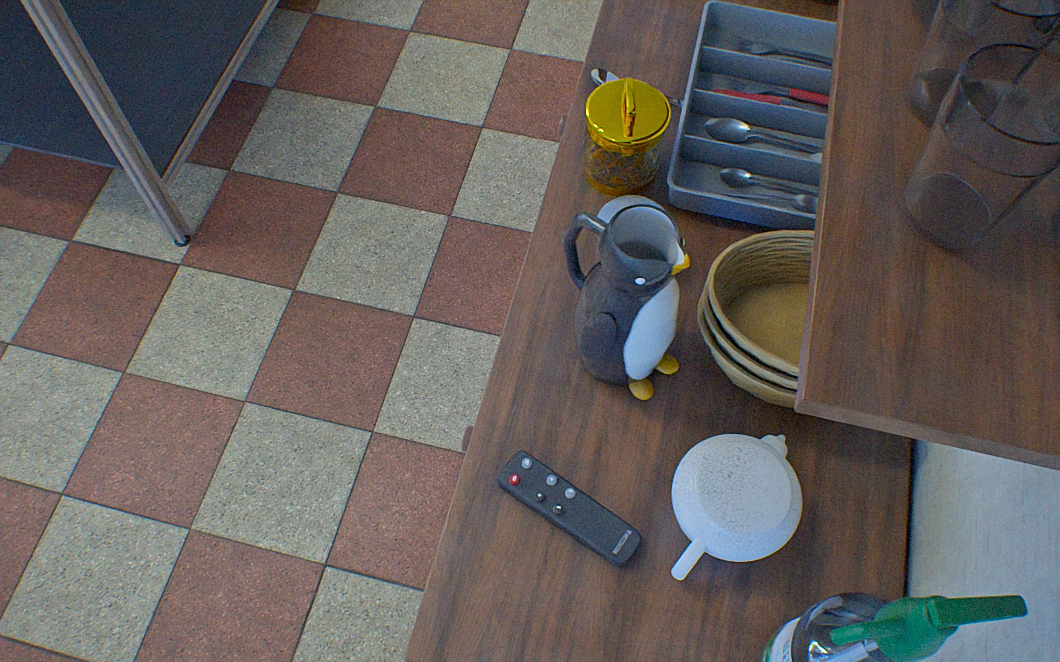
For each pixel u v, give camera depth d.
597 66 1.216
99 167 2.240
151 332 2.012
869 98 0.578
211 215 2.169
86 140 1.984
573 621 0.863
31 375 1.958
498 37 2.466
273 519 1.807
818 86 1.181
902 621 0.573
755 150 1.088
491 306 2.050
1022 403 0.473
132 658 1.673
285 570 1.757
